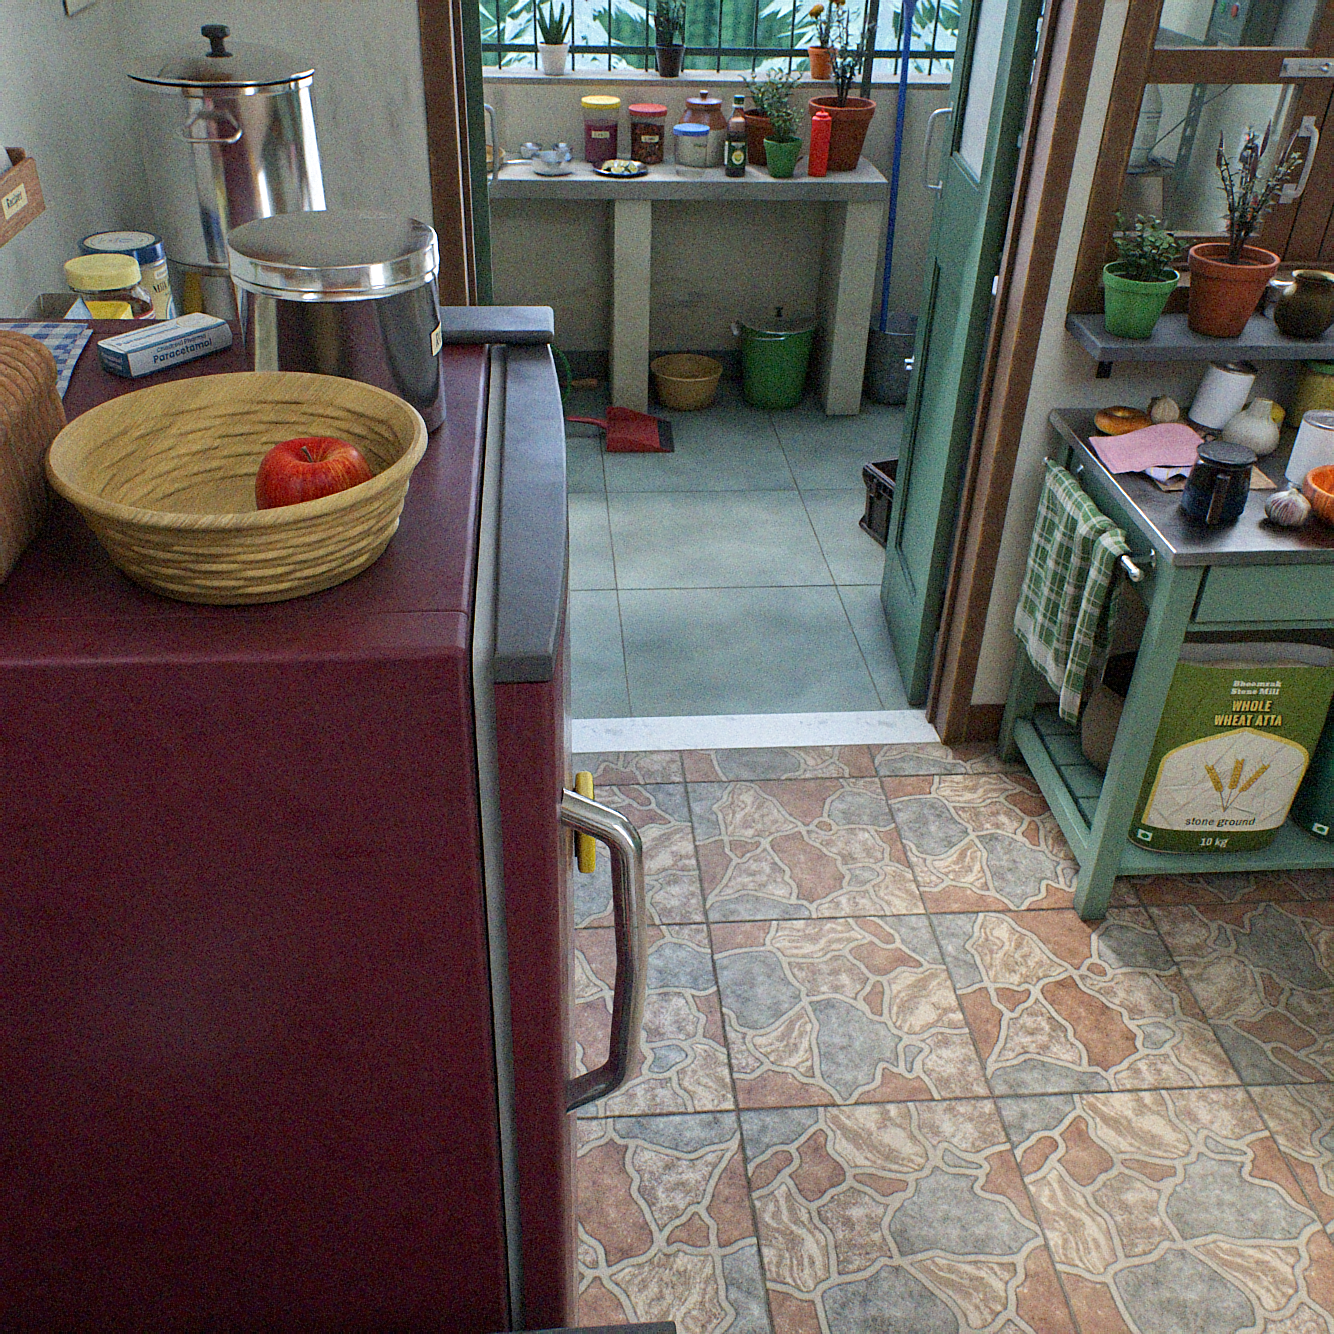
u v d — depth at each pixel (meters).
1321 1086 2.085
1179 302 2.311
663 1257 1.806
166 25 1.951
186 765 0.732
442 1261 1.002
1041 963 2.285
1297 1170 1.955
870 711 2.901
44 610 0.728
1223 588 1.999
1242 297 2.163
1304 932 2.370
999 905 2.403
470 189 2.178
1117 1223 1.871
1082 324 2.255
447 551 0.798
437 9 1.961
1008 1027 2.163
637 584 3.349
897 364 4.316
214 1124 0.895
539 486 0.884
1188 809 2.299
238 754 0.731
